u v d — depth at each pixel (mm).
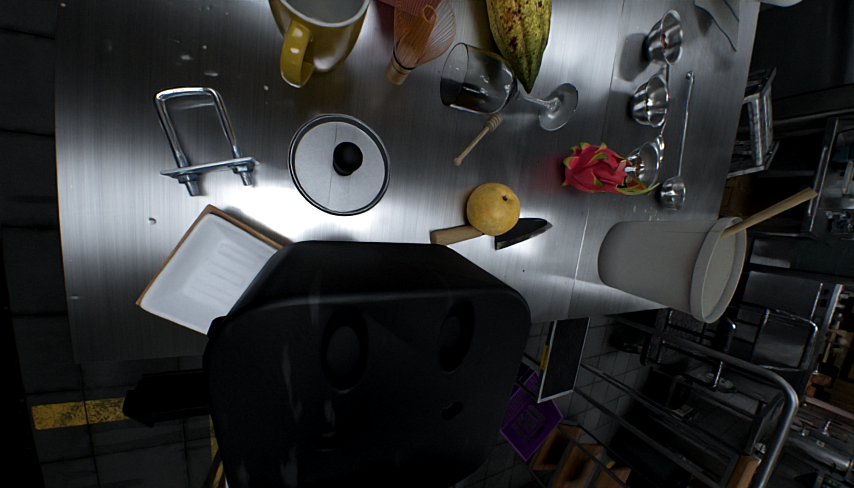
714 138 728
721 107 718
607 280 568
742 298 3289
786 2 513
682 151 604
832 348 3873
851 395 4217
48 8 620
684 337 2228
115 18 205
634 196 589
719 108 713
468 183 389
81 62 201
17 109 632
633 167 505
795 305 2857
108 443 854
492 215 335
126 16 207
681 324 2139
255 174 273
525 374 1437
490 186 350
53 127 673
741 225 407
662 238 460
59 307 744
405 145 338
